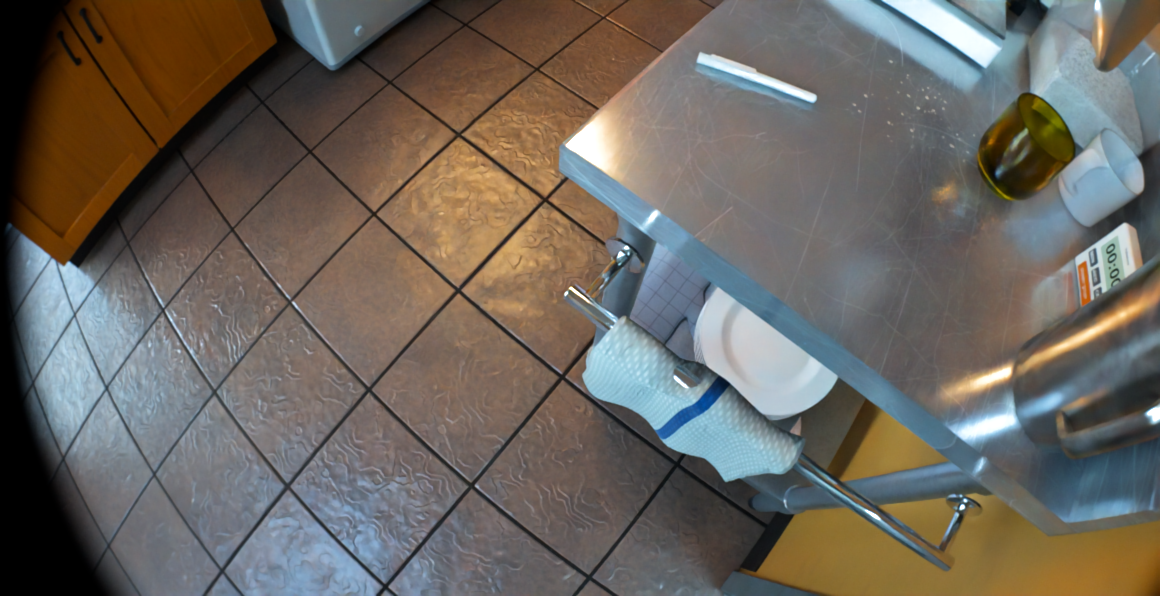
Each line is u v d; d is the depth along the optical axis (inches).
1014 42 23.01
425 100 56.69
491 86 58.50
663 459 44.66
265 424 40.33
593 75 60.86
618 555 40.74
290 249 47.52
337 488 39.39
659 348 17.07
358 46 56.31
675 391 16.93
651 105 17.14
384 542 38.23
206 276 44.76
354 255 48.32
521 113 57.39
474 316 47.66
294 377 42.65
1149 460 10.69
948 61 20.85
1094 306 11.95
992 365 14.93
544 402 45.43
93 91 32.76
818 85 18.65
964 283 16.03
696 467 44.70
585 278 50.57
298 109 54.33
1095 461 13.34
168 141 48.02
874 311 15.15
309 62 57.44
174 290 43.43
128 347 39.81
